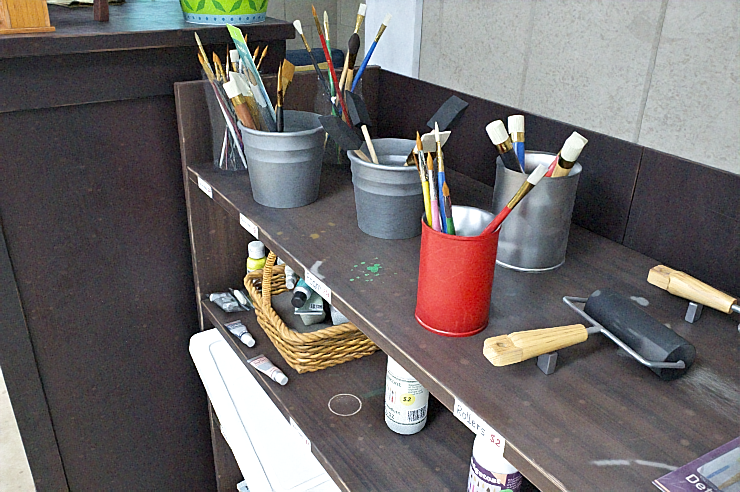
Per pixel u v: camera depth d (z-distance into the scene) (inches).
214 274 42.31
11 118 34.07
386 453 30.15
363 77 42.75
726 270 25.52
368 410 32.90
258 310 39.42
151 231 41.05
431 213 21.85
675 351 19.57
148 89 37.17
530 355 19.44
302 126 34.41
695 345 22.08
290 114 34.32
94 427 44.34
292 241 28.95
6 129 34.14
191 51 37.69
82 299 40.25
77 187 37.40
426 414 31.39
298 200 32.54
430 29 39.83
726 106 25.43
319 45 171.33
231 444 38.60
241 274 43.50
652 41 27.50
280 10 161.48
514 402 19.09
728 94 25.26
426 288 22.06
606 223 30.04
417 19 40.00
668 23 26.70
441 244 20.91
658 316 23.78
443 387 19.78
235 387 40.61
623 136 29.80
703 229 25.97
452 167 38.84
